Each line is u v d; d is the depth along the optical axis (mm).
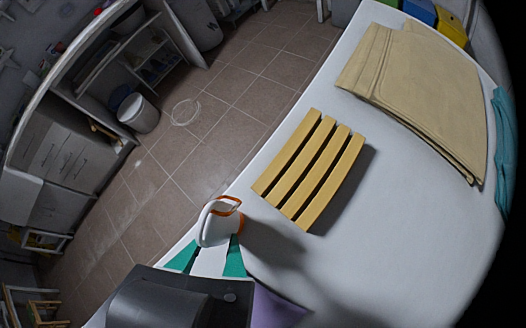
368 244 131
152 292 60
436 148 114
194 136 1317
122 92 1538
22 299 905
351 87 184
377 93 163
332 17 1165
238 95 1313
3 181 731
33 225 1043
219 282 82
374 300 95
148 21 1099
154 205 1211
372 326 75
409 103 137
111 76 1561
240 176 227
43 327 711
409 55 150
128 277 85
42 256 1578
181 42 1408
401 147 150
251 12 1750
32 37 865
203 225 132
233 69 1448
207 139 1261
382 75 168
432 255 75
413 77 140
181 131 1386
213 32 1507
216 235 144
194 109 1427
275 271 162
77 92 1052
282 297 145
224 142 1198
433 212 98
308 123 196
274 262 168
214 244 147
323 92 225
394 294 84
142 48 1552
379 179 152
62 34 1042
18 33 752
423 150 131
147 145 1476
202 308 53
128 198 1331
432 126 113
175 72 1753
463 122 80
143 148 1482
